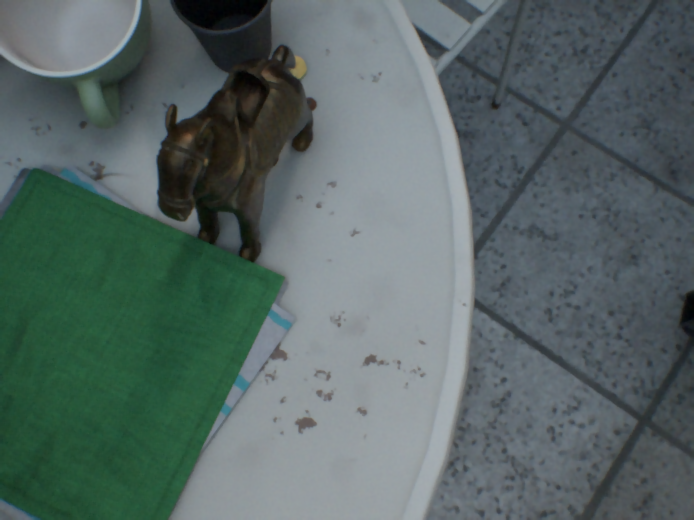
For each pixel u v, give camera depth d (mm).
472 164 1161
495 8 741
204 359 350
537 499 1007
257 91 303
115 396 345
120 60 349
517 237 1122
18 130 394
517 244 1119
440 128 387
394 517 331
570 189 1145
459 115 1188
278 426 344
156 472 334
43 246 368
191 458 336
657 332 1073
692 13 1237
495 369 1062
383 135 389
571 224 1127
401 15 409
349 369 352
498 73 1210
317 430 343
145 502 331
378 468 338
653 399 1047
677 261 1105
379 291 363
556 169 1156
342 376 351
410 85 398
